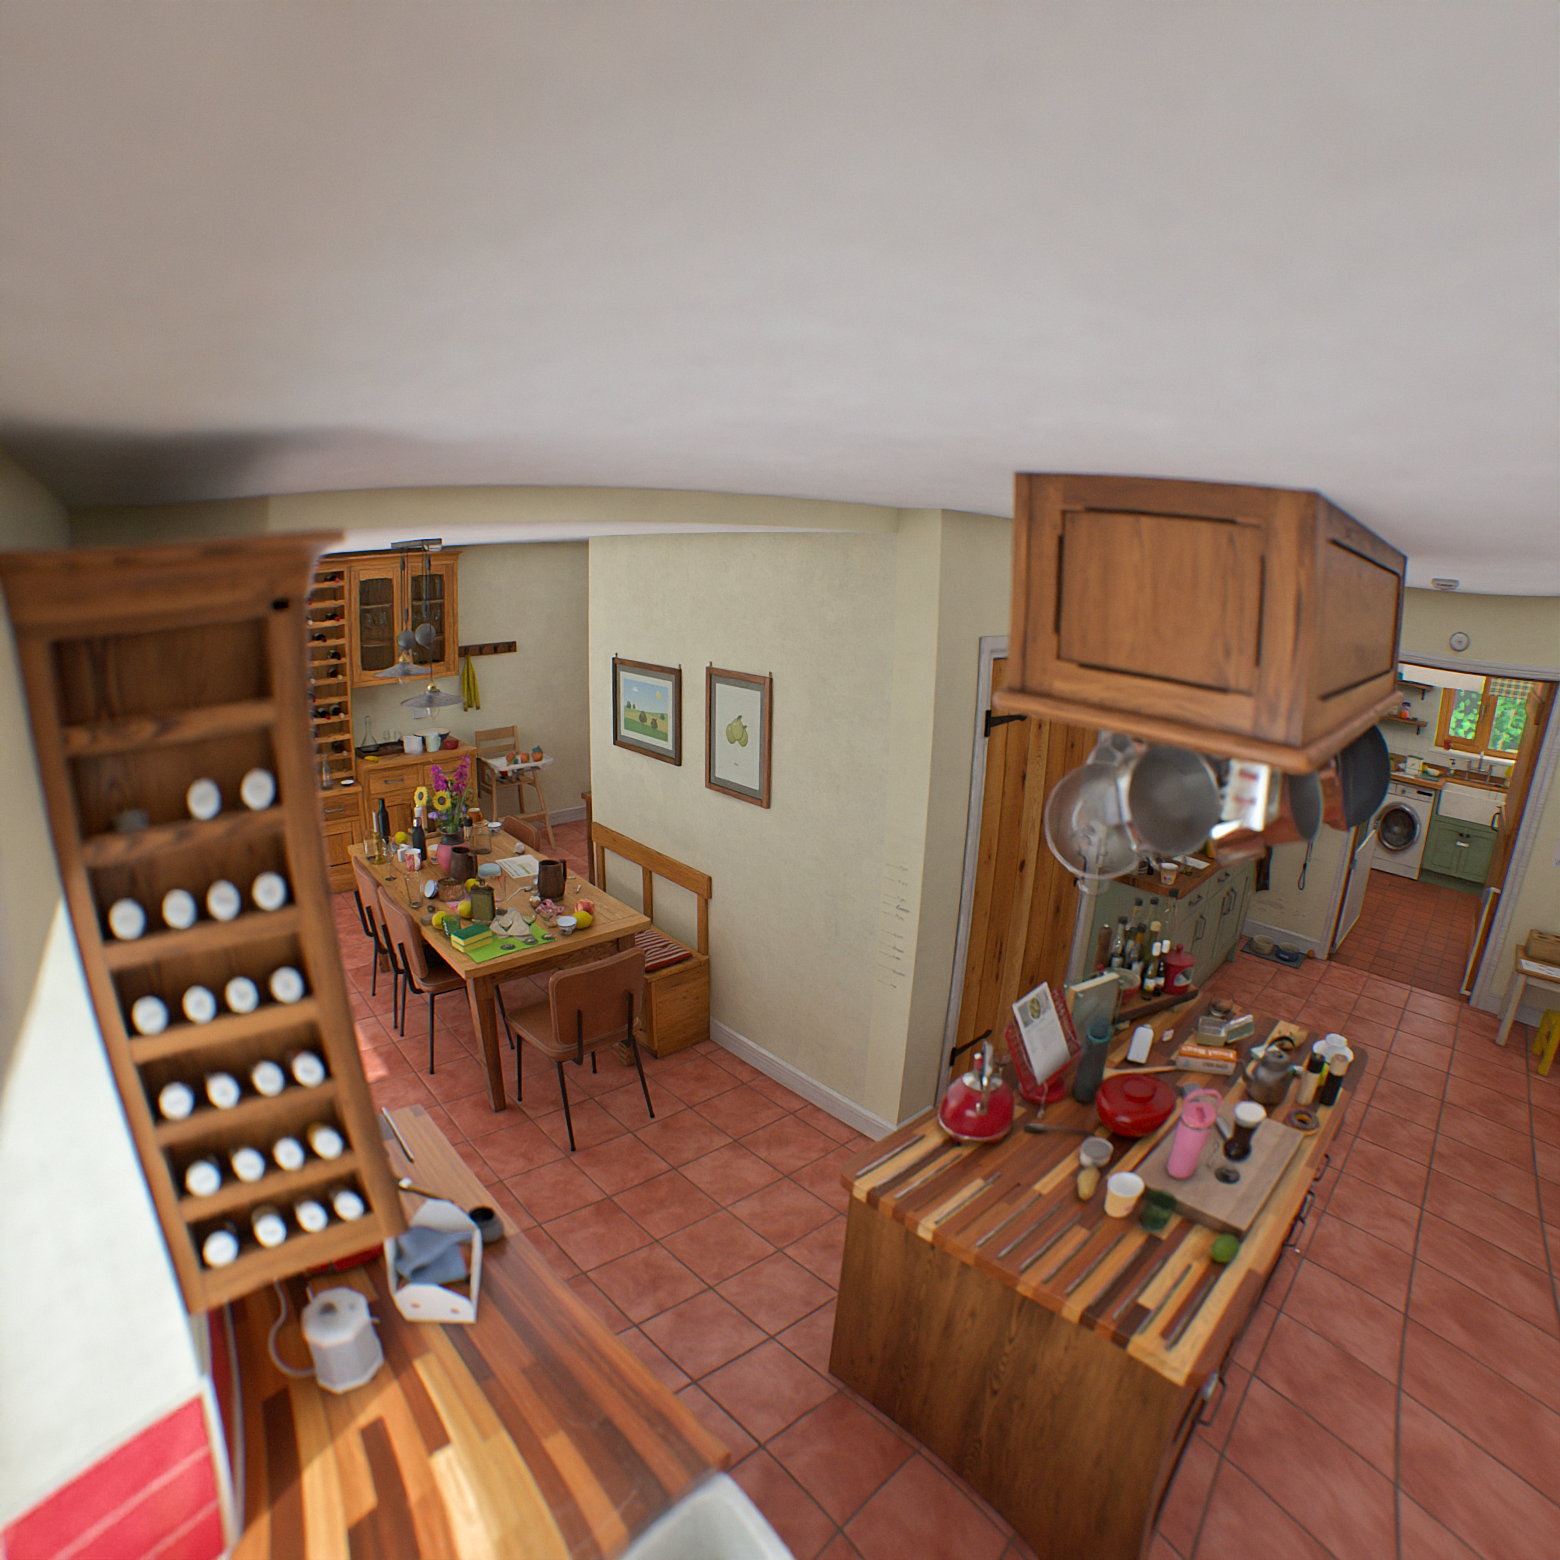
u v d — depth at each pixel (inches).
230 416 27.86
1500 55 7.97
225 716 34.07
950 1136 82.58
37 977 22.40
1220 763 58.10
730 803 152.23
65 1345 32.45
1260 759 45.88
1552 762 143.18
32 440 28.64
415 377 26.39
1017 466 53.95
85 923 30.58
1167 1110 77.30
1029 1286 60.69
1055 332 20.20
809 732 134.88
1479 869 221.32
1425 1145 116.36
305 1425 44.92
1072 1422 59.51
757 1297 99.78
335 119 9.06
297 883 37.87
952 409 34.56
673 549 154.48
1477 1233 99.46
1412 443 24.71
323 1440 44.13
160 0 7.53
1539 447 23.94
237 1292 37.47
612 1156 129.32
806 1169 128.04
